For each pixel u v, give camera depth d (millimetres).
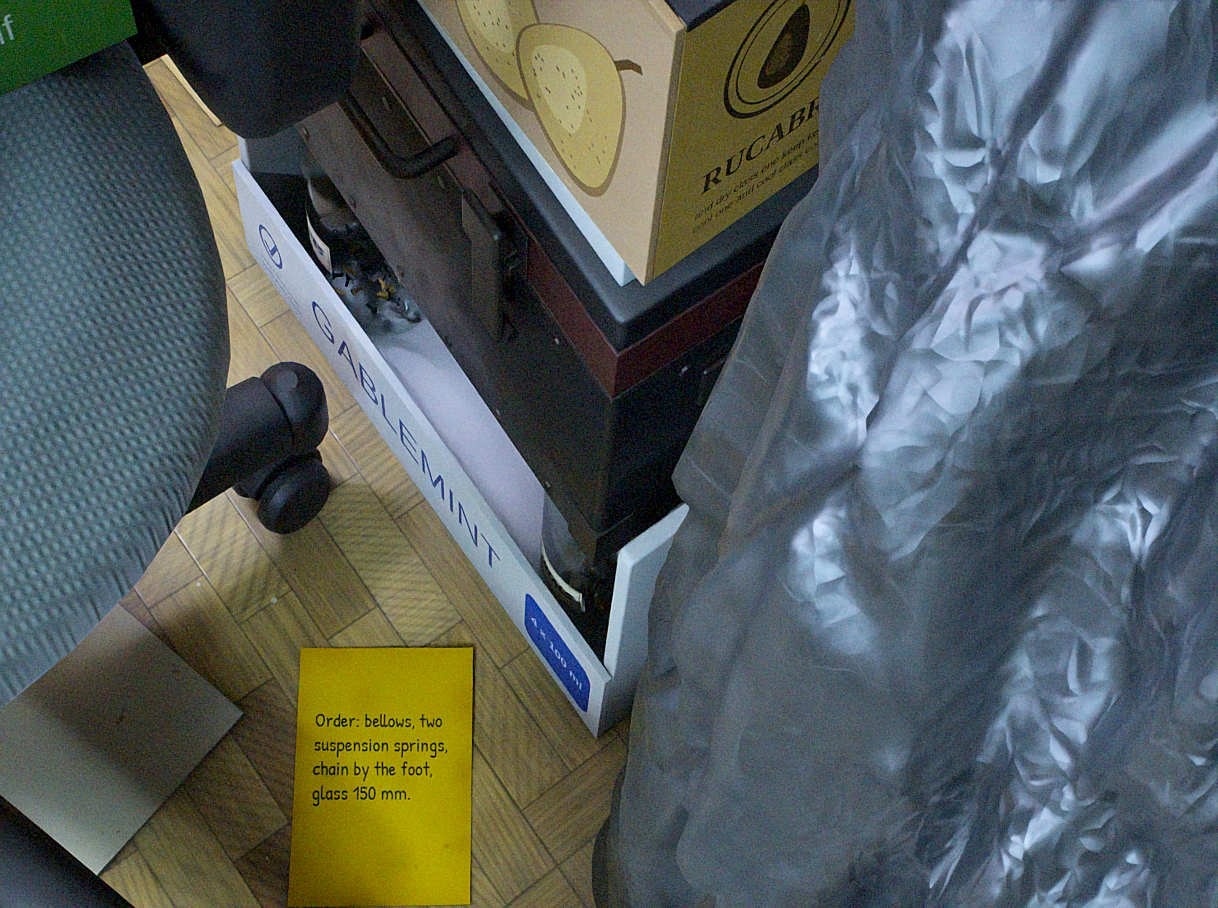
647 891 779
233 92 634
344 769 1056
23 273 588
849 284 447
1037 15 383
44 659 584
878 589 442
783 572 451
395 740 1066
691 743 605
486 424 1145
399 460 1132
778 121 703
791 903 566
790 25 656
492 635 1099
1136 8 362
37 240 593
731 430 557
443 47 806
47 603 574
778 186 745
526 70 710
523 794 1064
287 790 1047
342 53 622
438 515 1121
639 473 900
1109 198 384
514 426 953
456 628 1097
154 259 612
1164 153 380
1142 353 404
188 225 627
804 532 444
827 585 449
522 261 819
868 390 452
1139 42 366
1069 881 490
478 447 1139
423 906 1032
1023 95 390
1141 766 435
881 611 447
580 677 1044
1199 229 368
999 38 388
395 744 1065
